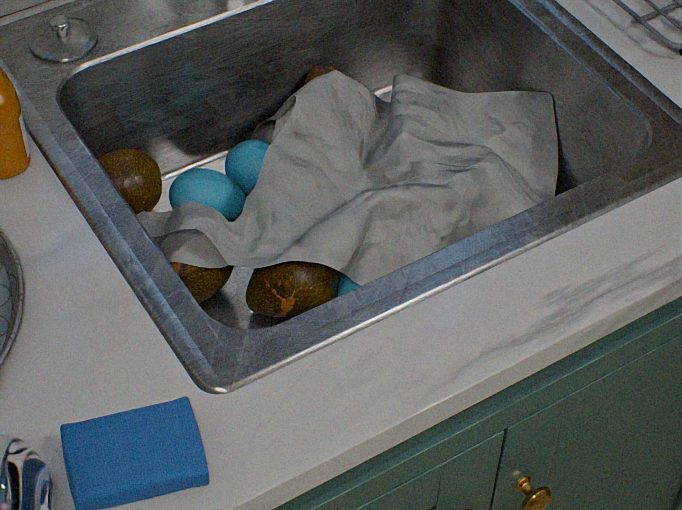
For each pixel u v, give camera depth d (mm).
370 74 1467
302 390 998
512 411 1171
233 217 1328
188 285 1227
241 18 1317
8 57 1253
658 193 1148
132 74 1285
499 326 1043
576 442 1321
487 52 1398
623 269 1087
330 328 1034
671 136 1194
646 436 1419
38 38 1262
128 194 1270
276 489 944
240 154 1337
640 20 1275
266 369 1006
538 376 1171
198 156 1401
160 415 953
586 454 1358
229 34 1321
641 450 1439
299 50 1387
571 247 1102
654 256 1097
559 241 1107
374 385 1002
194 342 1024
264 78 1384
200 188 1300
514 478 1274
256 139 1355
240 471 948
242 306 1273
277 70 1387
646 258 1095
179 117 1353
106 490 910
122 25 1289
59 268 1076
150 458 928
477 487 1240
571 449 1326
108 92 1283
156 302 1048
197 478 927
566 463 1344
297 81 1413
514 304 1059
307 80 1393
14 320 1020
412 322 1044
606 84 1245
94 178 1144
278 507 1067
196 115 1364
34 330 1032
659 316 1229
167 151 1372
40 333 1030
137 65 1282
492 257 1088
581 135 1305
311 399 992
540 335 1038
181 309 1046
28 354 1016
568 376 1187
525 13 1317
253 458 956
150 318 1042
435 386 1002
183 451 933
